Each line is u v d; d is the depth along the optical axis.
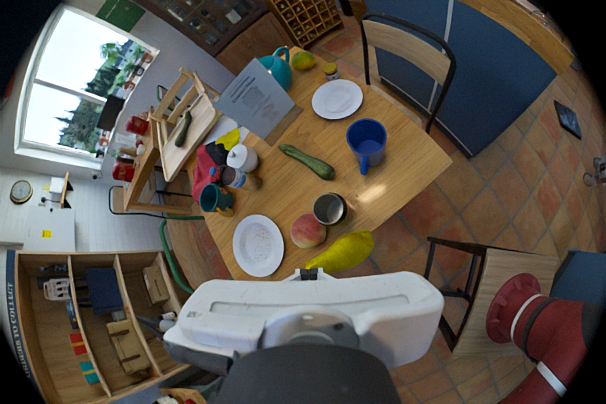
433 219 0.945
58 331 0.346
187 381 0.910
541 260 0.213
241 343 0.090
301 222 0.403
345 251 0.289
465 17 0.216
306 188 0.484
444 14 0.273
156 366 0.686
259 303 0.123
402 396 0.836
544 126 0.505
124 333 0.688
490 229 0.773
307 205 0.479
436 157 0.356
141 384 0.543
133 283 1.179
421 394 0.778
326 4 0.953
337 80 0.450
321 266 0.230
